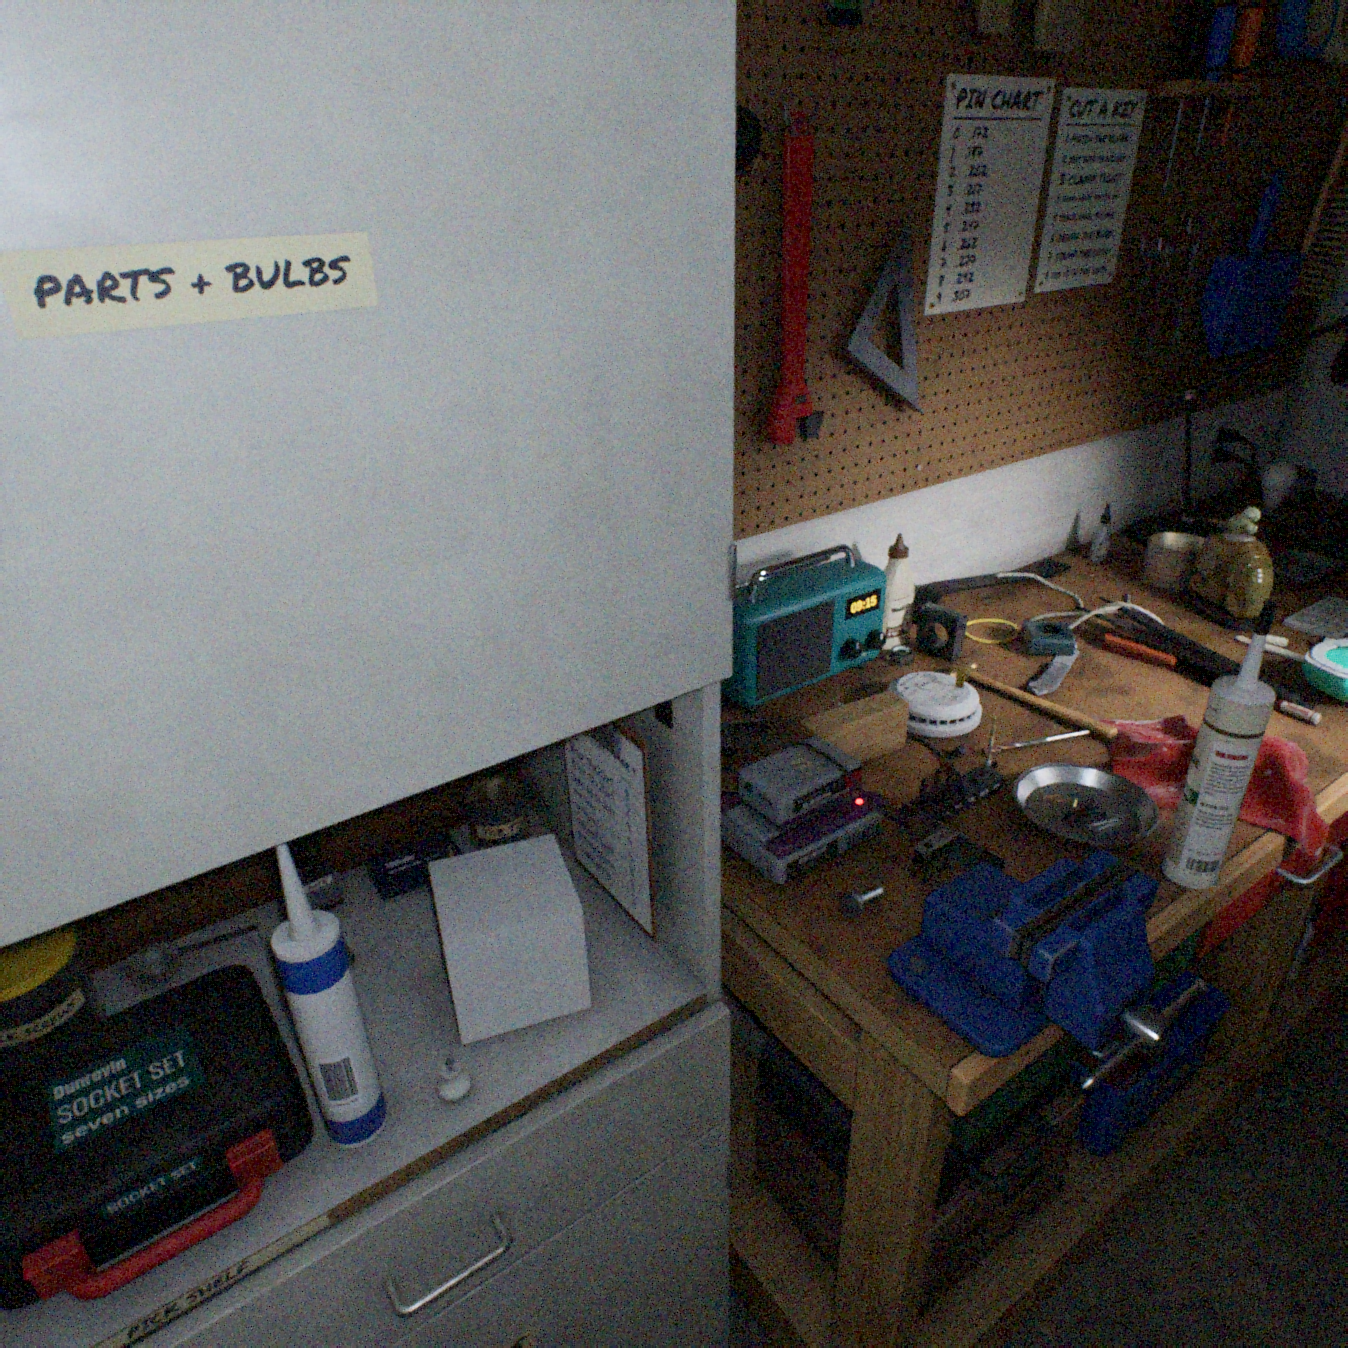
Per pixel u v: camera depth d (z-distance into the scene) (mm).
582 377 568
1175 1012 730
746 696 1214
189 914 994
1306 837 1004
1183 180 1497
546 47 486
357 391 495
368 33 438
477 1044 865
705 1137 978
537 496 581
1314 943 1779
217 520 478
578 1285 942
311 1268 716
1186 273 1599
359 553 528
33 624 448
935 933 830
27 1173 688
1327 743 1148
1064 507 1690
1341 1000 1792
